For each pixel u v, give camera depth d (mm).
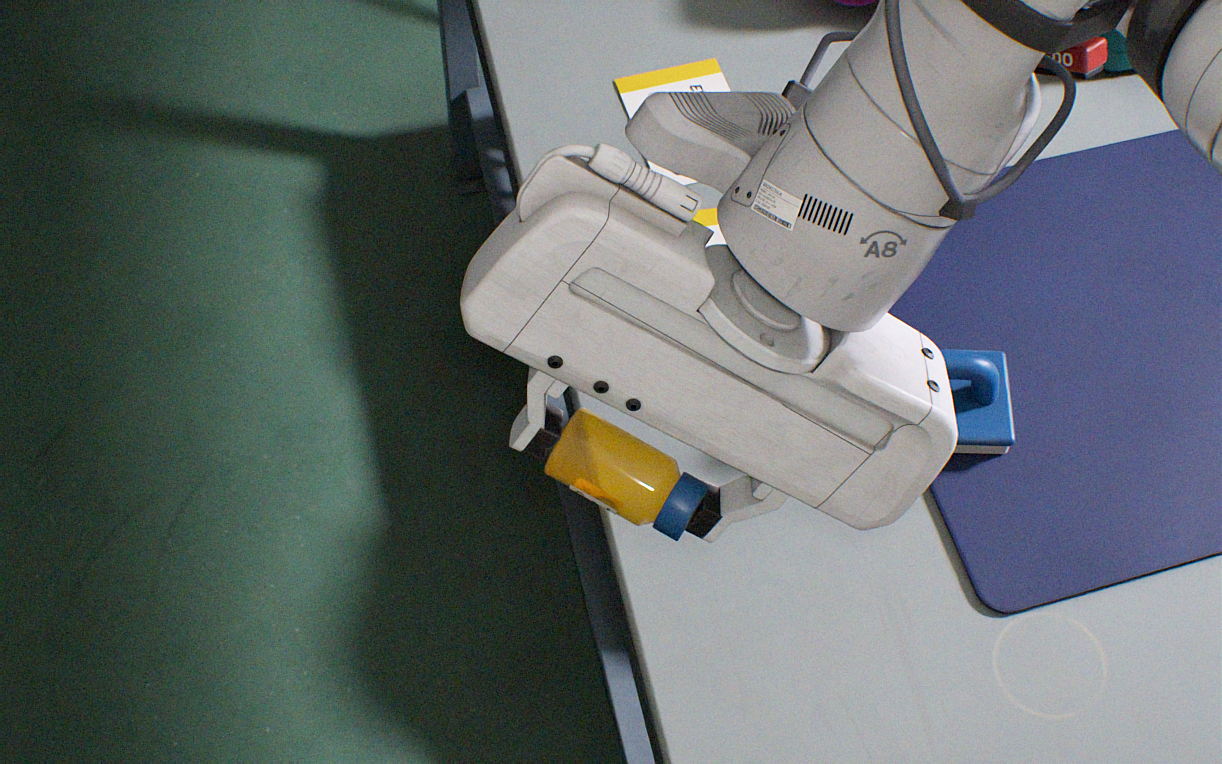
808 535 1046
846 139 601
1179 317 1128
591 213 634
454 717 1915
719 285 663
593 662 1951
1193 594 1024
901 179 597
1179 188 1186
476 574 2010
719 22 1272
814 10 1279
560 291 653
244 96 2403
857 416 686
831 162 608
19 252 2258
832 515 716
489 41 1261
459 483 2074
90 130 2371
